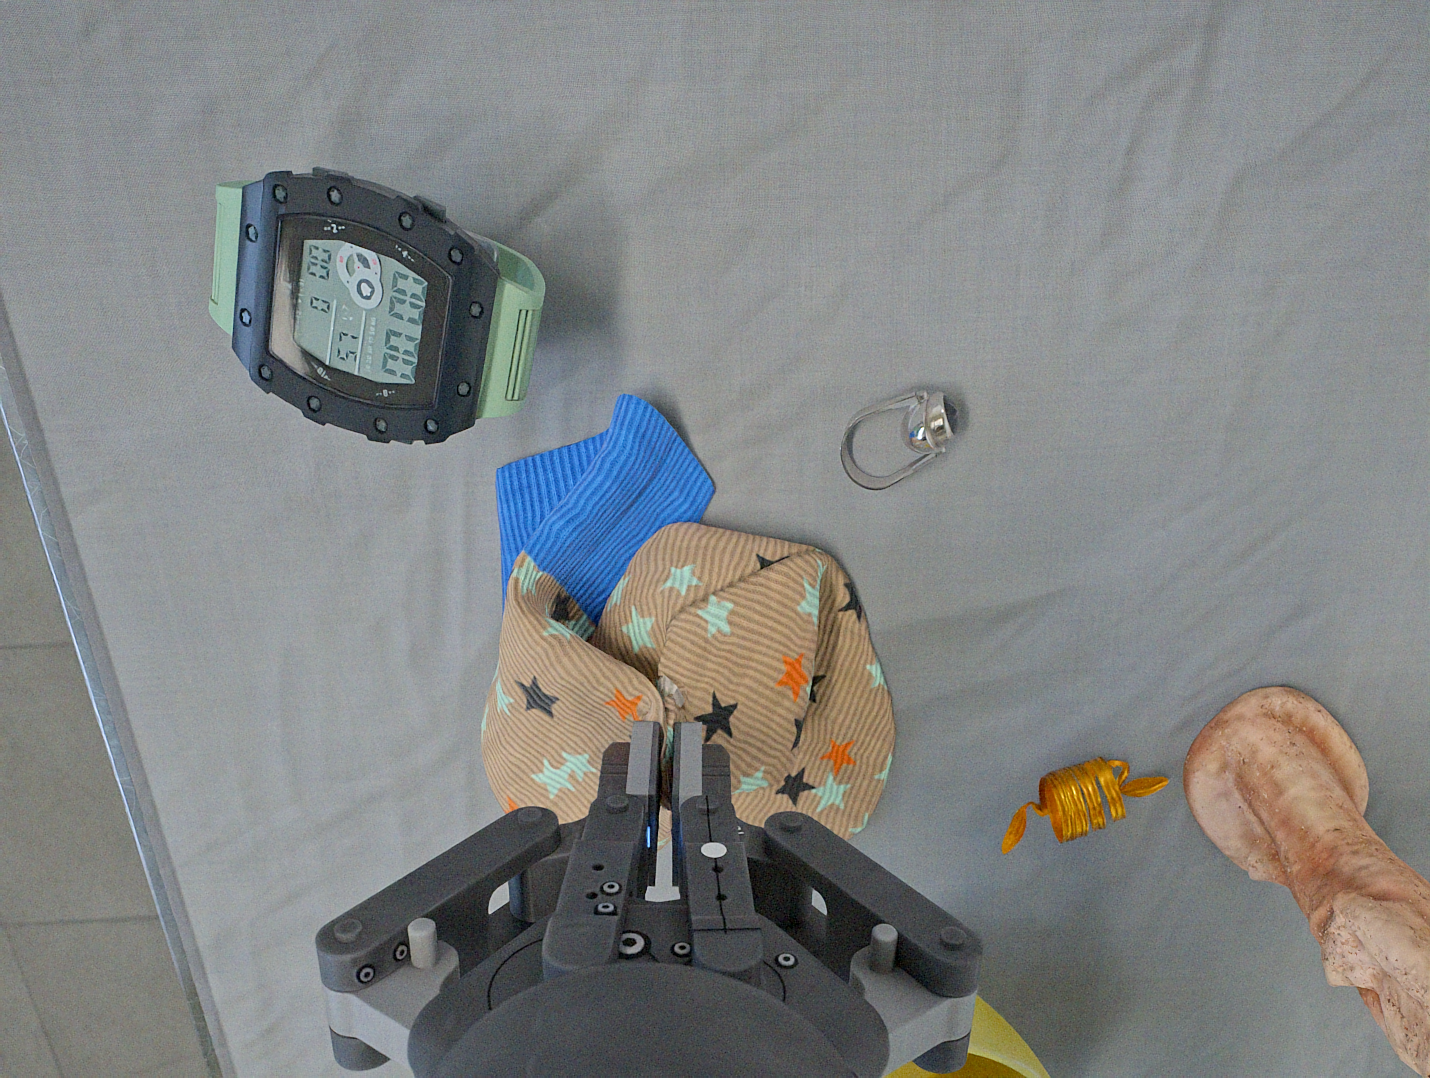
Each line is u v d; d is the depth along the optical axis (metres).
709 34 0.277
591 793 0.328
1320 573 0.346
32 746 1.269
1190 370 0.318
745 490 0.327
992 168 0.293
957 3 0.277
